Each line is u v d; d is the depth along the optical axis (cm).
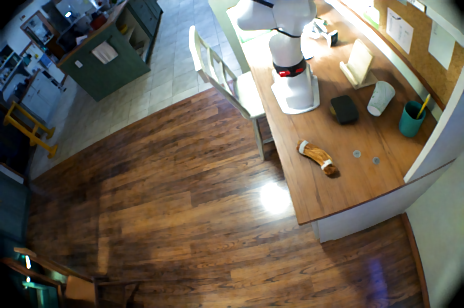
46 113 354.6
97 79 275.1
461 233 51.4
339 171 66.6
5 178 221.3
